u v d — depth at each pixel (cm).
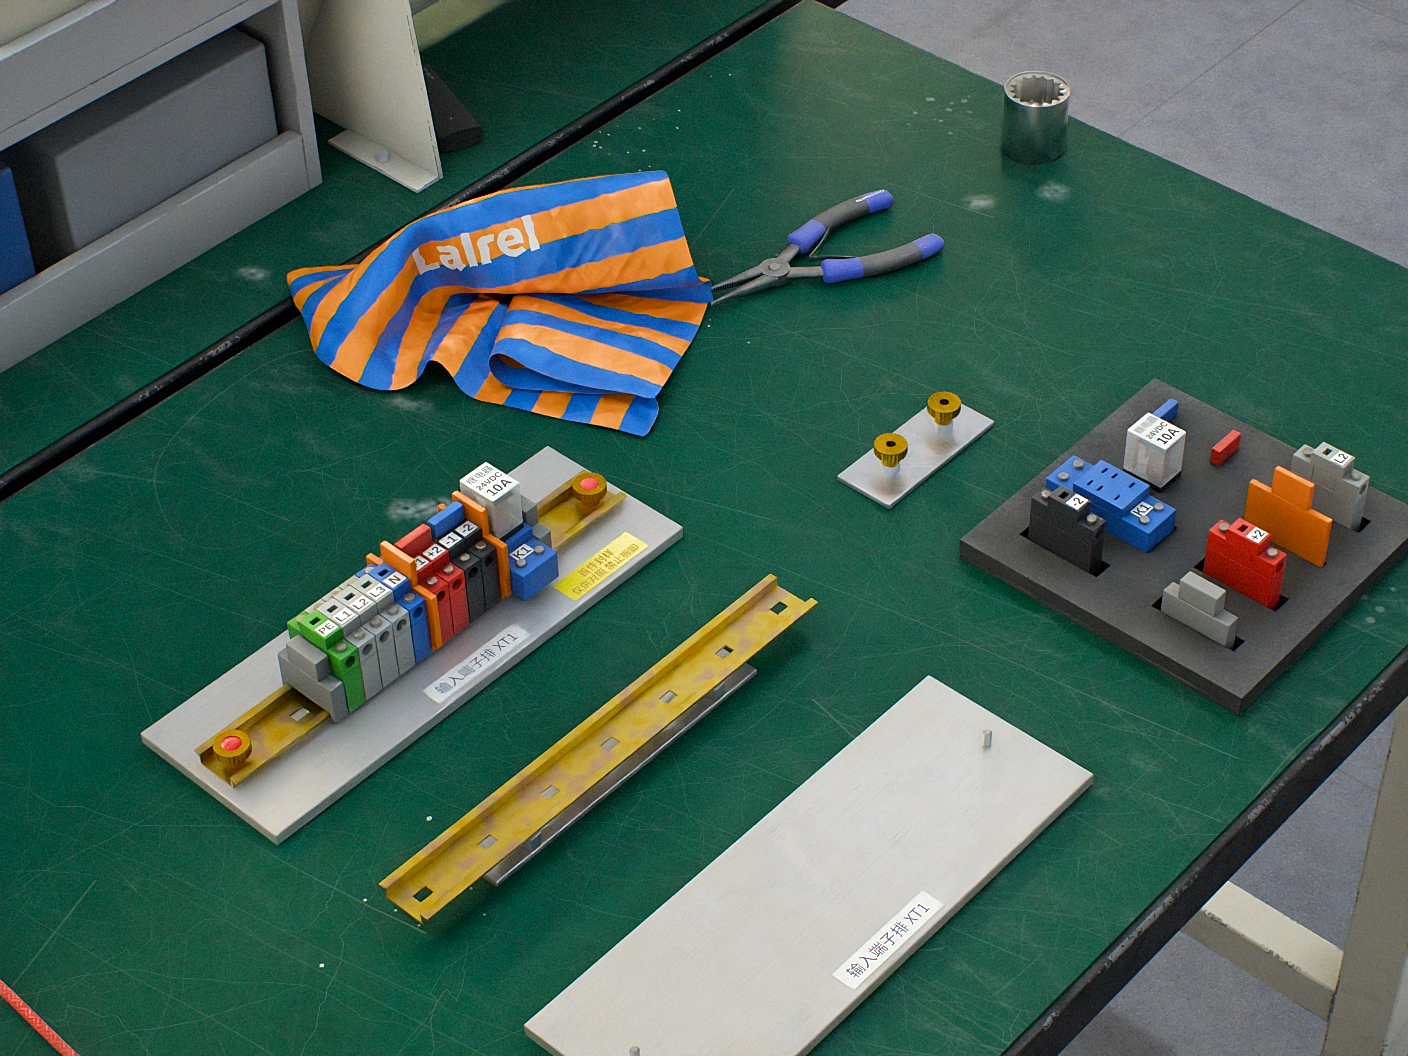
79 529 156.6
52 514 157.6
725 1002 129.4
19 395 165.8
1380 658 146.5
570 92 189.1
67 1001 131.4
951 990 130.6
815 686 145.9
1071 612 148.7
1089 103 324.9
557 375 162.8
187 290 173.3
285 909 135.3
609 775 140.9
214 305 172.0
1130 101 325.0
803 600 150.9
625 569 151.9
